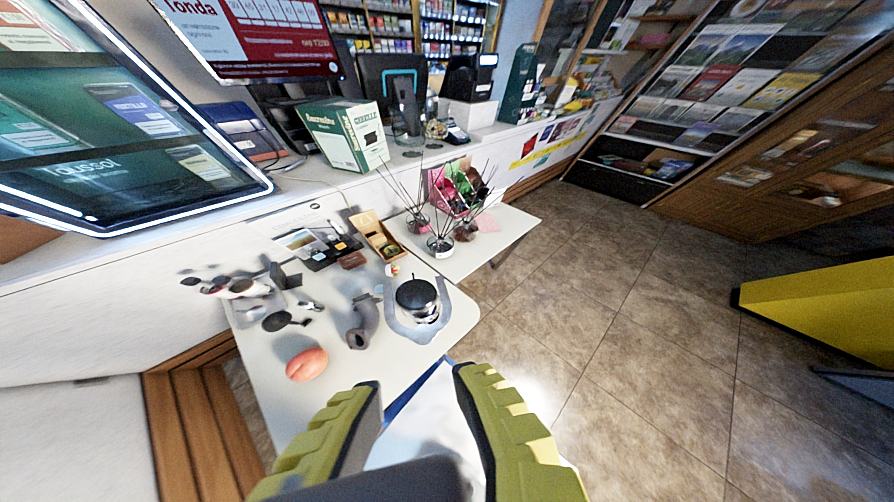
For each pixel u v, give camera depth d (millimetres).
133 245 430
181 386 728
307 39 582
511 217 908
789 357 1126
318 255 618
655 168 2128
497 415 58
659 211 2092
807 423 924
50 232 432
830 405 974
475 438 62
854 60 1176
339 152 623
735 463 827
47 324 431
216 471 606
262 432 856
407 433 420
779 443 873
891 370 1092
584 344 1148
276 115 641
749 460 834
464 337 1158
